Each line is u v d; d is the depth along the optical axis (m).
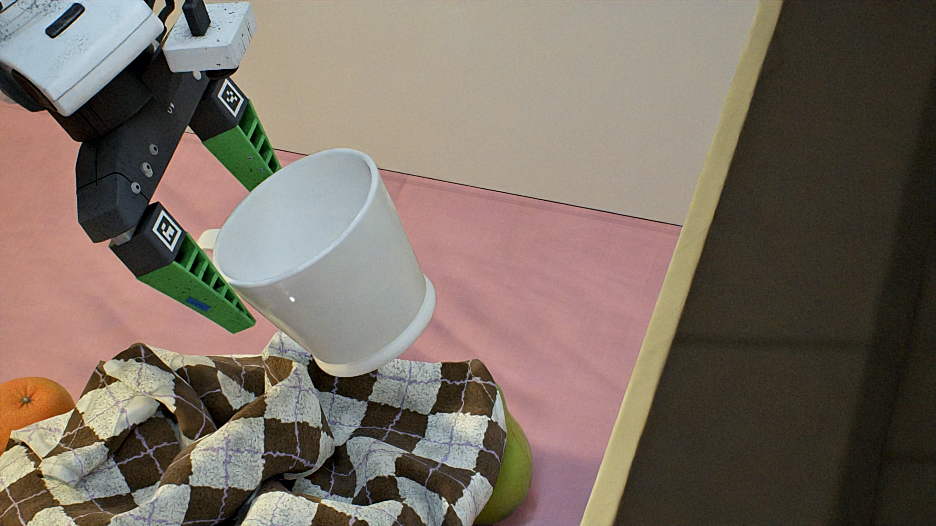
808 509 0.097
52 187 1.725
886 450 0.110
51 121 1.789
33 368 1.570
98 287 1.638
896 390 0.108
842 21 0.126
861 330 0.106
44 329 1.602
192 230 1.691
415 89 1.701
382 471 1.364
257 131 1.271
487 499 1.381
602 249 1.687
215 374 1.407
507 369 1.583
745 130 0.118
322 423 1.365
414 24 1.667
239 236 1.256
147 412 1.369
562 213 1.719
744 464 0.099
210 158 1.759
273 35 1.706
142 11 1.102
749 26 1.594
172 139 1.195
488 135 1.708
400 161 1.744
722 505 0.097
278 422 1.338
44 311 1.616
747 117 0.119
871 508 0.100
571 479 1.503
